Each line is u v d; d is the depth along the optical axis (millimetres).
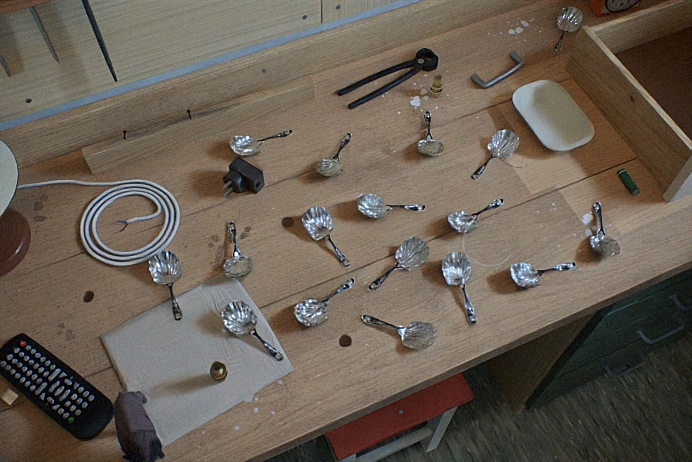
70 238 1080
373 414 1356
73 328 1002
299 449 1760
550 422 1804
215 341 993
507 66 1282
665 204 1128
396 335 1004
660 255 1079
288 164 1159
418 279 1051
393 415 1355
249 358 981
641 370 1881
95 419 918
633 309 1279
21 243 1051
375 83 1255
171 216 1096
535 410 1820
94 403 929
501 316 1022
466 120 1214
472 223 1101
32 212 1103
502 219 1109
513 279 1054
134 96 1133
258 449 918
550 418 1810
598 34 1212
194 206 1113
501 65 1283
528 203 1125
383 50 1297
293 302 1029
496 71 1275
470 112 1223
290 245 1079
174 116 1203
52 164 1152
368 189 1135
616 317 1272
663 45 1301
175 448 917
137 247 1073
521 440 1779
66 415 917
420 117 1216
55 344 989
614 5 1333
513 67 1268
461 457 1755
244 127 1198
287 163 1160
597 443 1778
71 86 1057
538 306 1031
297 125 1202
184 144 1178
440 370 977
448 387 1386
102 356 981
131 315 1014
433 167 1160
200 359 979
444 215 1111
